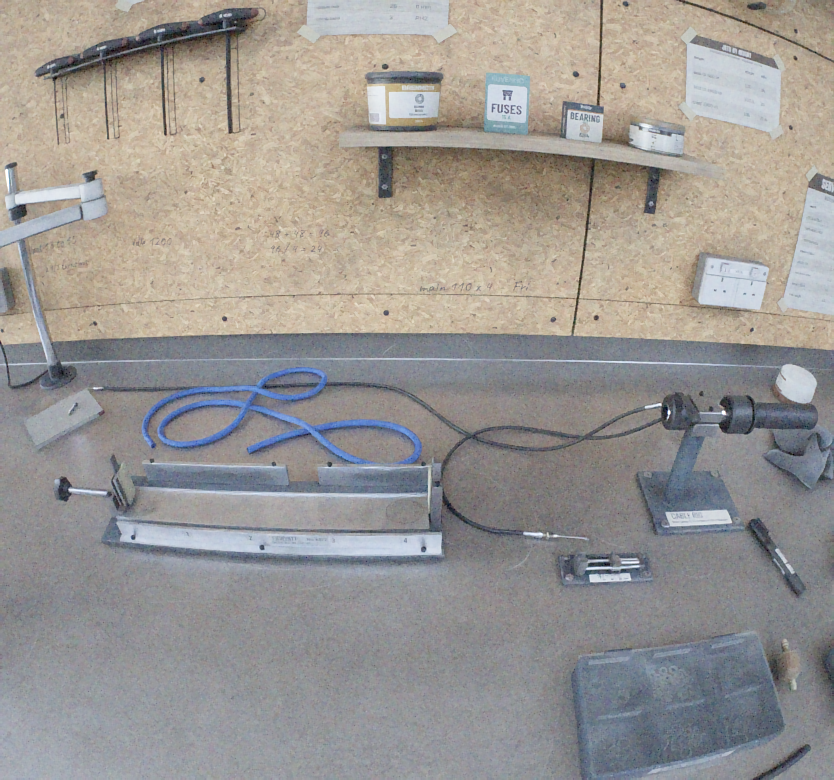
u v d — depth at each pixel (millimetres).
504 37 656
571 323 922
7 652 406
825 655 409
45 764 307
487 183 788
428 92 608
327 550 580
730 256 843
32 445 727
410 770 375
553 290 888
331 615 521
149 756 352
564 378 929
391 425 794
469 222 824
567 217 817
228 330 921
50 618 462
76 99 660
